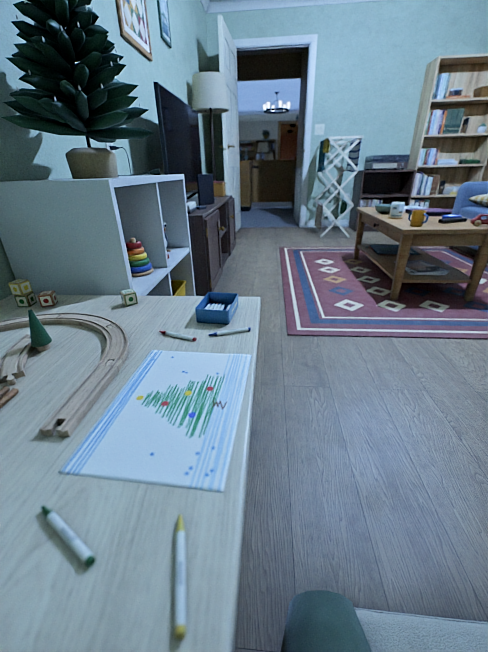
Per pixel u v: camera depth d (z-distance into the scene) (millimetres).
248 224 4828
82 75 800
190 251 1611
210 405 464
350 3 3395
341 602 510
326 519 762
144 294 1039
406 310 1827
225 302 799
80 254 888
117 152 1573
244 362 563
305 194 4294
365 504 793
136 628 239
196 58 3143
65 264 906
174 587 262
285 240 3698
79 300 861
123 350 596
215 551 286
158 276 1171
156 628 239
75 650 229
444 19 3387
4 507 329
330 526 747
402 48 3525
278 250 3259
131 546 292
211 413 448
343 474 872
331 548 704
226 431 417
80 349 621
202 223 1676
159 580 267
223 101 2790
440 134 3616
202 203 2104
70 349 622
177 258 1405
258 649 559
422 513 769
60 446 401
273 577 657
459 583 639
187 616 245
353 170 3541
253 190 6646
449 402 1124
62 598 258
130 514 319
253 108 10516
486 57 3325
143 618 245
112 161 979
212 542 293
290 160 6321
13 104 849
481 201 2644
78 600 256
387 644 517
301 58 5532
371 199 3926
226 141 3307
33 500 336
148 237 1224
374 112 3815
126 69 1653
